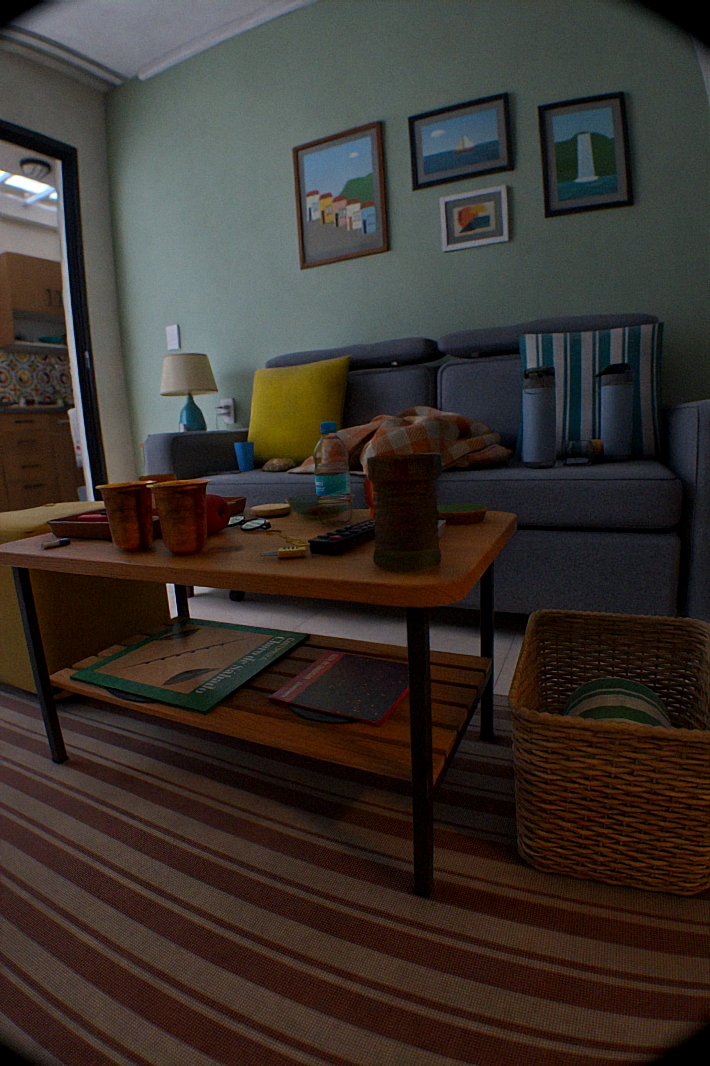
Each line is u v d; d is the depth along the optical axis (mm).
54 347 4278
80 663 980
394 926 580
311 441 1899
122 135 2605
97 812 798
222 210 2436
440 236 2036
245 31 2186
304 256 2298
